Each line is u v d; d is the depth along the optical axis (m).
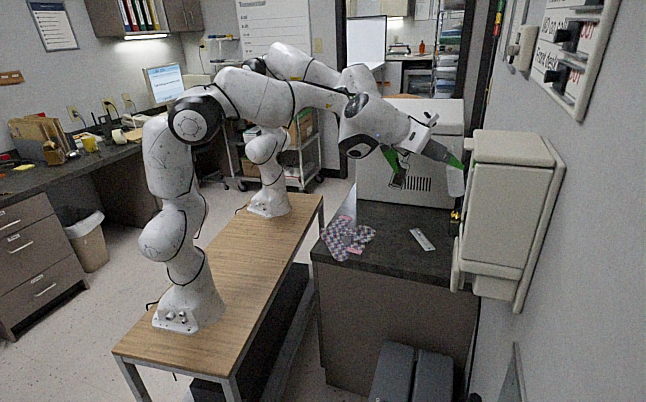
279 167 1.518
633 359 0.241
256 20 2.988
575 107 0.392
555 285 0.411
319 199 1.731
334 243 1.189
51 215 1.849
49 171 1.945
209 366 0.905
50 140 2.090
